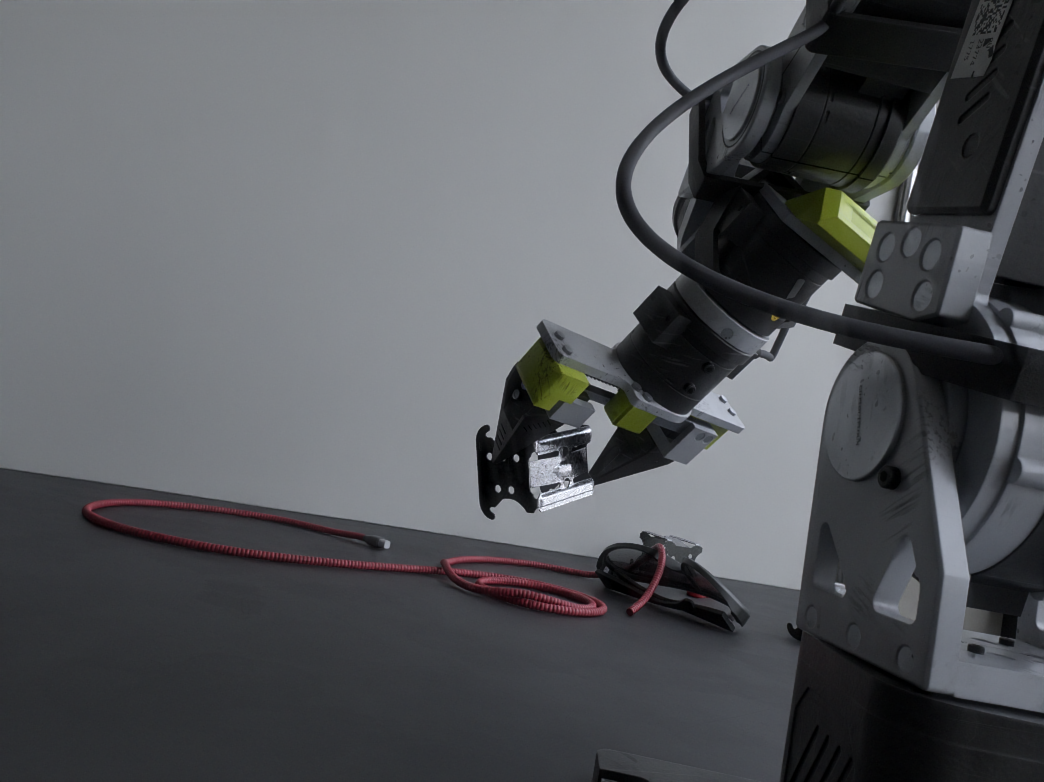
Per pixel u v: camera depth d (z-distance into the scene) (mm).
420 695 334
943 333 209
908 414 212
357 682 335
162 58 823
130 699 274
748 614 629
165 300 820
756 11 1038
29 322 783
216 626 378
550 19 952
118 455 804
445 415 906
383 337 886
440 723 306
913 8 322
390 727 292
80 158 799
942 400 210
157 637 346
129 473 807
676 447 486
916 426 208
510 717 328
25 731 238
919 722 186
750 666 516
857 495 227
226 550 550
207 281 832
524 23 942
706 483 1006
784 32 1051
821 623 233
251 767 240
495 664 403
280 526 730
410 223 897
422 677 358
